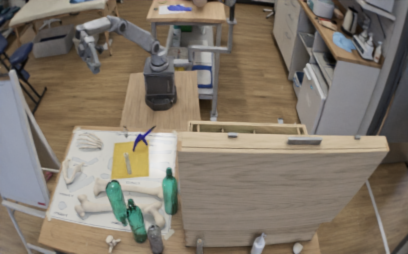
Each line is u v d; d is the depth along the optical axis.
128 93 1.786
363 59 1.895
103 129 1.405
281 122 1.215
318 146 0.542
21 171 1.073
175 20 2.108
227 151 0.530
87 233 1.005
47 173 2.088
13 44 3.893
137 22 4.108
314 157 0.546
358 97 2.094
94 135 1.342
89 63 0.998
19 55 2.254
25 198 1.161
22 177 1.091
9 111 0.919
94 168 1.230
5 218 1.750
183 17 2.098
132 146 1.334
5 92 0.877
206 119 2.691
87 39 0.970
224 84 3.077
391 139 2.116
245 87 3.058
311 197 0.691
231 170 0.577
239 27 4.072
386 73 1.824
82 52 0.971
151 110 1.682
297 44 2.908
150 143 1.354
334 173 0.600
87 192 1.137
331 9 2.289
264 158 0.545
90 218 1.053
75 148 1.303
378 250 1.715
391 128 2.028
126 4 4.651
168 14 2.135
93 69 0.961
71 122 2.590
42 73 3.197
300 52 2.967
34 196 1.147
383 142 0.552
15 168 1.066
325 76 2.162
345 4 2.484
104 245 0.981
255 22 4.242
